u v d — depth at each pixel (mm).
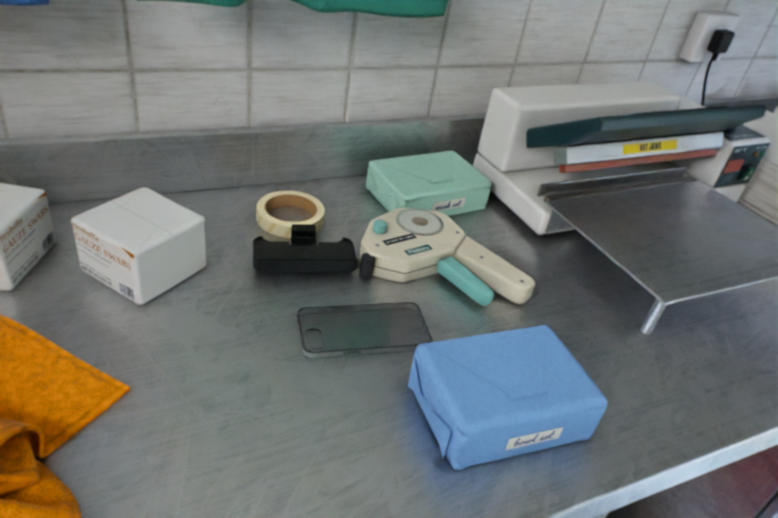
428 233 836
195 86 841
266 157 924
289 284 763
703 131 955
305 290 758
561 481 583
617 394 687
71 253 754
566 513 561
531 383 594
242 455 558
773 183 1076
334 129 945
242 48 838
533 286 784
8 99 757
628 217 897
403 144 1018
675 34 1166
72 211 824
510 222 962
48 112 784
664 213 922
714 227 907
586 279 863
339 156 978
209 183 909
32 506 449
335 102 944
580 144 869
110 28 758
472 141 1078
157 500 513
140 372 619
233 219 862
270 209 894
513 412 564
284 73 883
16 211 681
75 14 734
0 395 570
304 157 952
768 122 1141
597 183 972
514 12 987
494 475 578
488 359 614
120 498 510
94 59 770
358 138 973
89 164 820
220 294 730
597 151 879
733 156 1004
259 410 601
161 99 832
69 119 799
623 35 1113
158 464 540
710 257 836
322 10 754
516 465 591
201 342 663
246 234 837
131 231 680
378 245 794
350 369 661
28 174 796
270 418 595
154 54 796
